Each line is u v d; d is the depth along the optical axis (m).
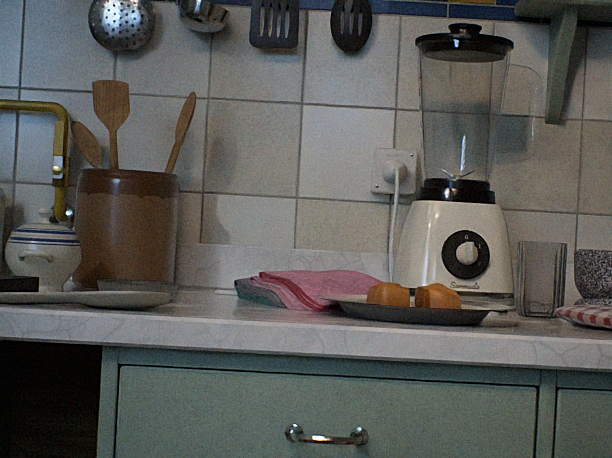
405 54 1.960
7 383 1.886
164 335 1.295
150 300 1.344
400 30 1.962
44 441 1.929
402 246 1.759
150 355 1.319
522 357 1.300
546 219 1.963
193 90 1.955
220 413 1.320
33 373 1.929
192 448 1.320
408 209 1.960
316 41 1.958
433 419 1.324
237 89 1.956
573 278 1.934
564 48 1.891
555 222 1.963
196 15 1.871
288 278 1.582
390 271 1.812
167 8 1.955
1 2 1.951
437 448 1.324
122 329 1.294
